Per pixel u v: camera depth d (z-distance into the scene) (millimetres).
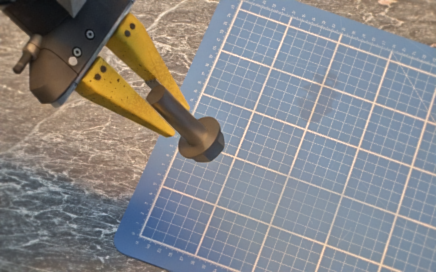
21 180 920
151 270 892
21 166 926
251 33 1001
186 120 722
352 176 941
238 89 972
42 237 898
